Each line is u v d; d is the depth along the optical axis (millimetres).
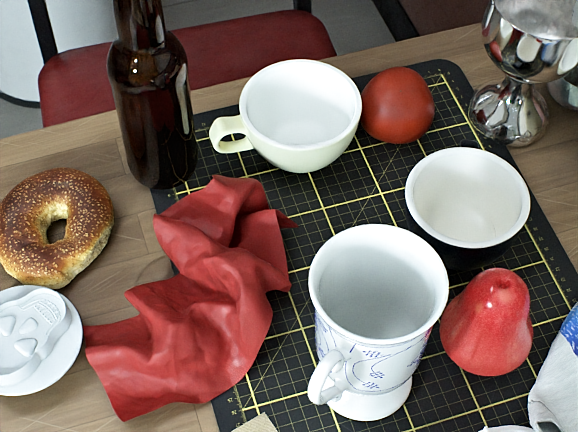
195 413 670
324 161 750
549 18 775
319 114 805
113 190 784
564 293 719
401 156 798
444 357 689
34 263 717
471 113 813
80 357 696
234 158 798
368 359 573
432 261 582
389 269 620
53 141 816
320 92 797
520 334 639
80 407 673
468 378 679
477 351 646
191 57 1262
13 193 747
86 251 727
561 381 664
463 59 868
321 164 754
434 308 568
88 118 830
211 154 801
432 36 885
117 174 794
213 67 1247
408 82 771
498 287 619
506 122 793
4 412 670
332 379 625
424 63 860
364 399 654
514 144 800
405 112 765
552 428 645
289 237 752
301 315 711
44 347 660
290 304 717
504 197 726
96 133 820
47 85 1247
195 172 790
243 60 1253
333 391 598
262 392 675
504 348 641
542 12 776
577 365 672
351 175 787
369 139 809
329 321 554
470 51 874
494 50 730
